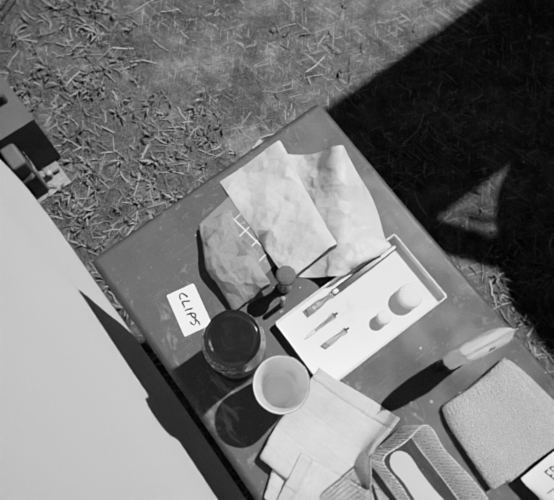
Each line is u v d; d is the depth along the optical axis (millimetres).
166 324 1061
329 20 2036
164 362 1049
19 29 2023
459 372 1043
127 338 1413
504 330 901
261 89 1980
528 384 1024
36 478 385
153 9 2043
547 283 1836
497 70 1994
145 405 1007
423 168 1919
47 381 554
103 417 664
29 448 407
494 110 1963
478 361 1048
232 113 1961
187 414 1579
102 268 1084
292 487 984
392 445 920
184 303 1068
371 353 1047
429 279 1071
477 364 1047
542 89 1979
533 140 1940
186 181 1908
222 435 1019
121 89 1978
